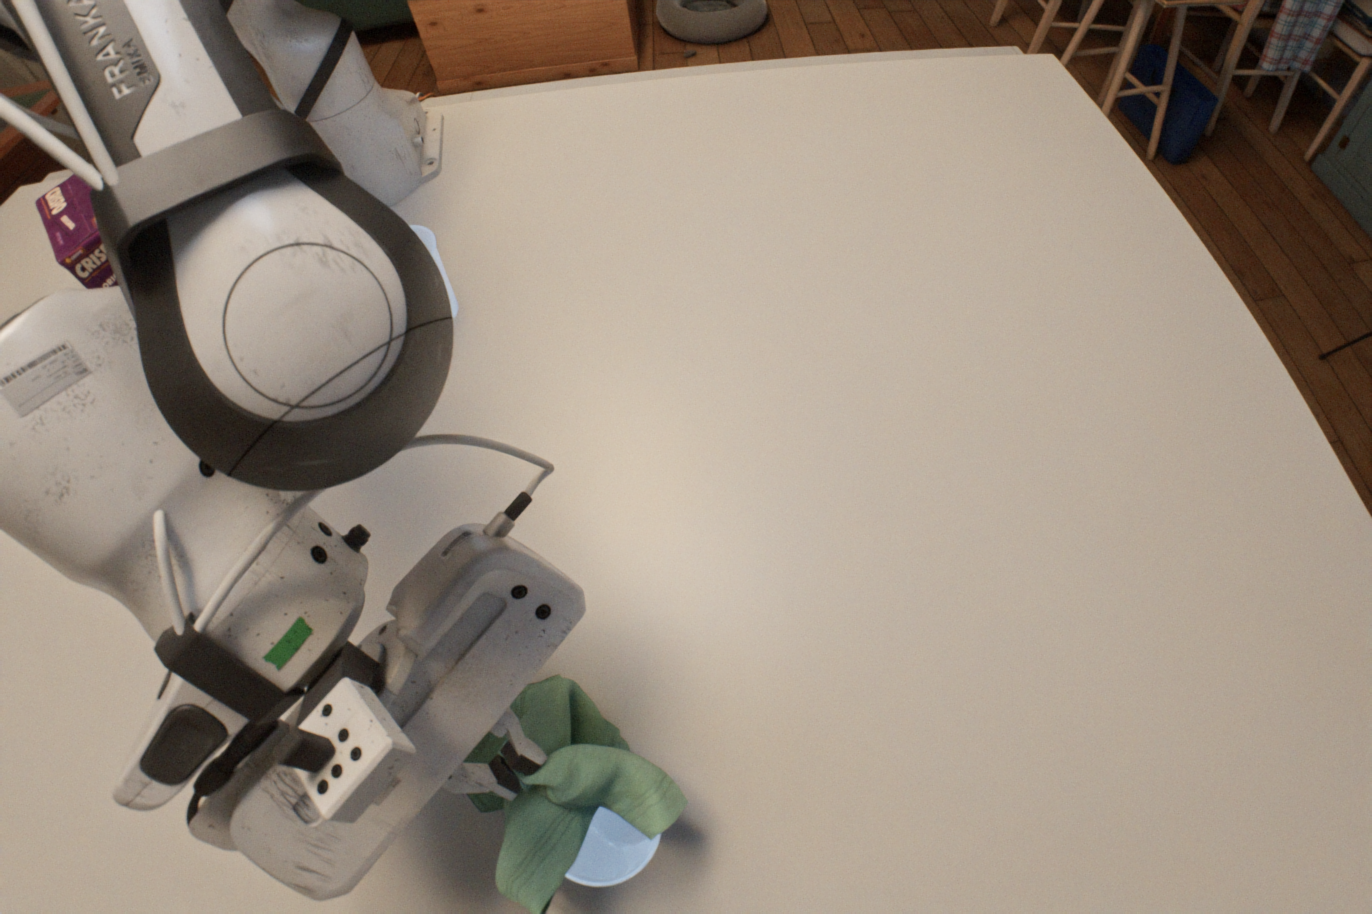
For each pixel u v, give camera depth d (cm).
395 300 18.5
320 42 62.2
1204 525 46.4
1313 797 32.1
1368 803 31.8
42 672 39.5
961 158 79.0
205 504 20.1
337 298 17.1
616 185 77.8
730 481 52.3
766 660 42.8
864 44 247.3
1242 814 31.9
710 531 49.5
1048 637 42.2
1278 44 170.5
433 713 25.4
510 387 59.1
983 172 77.1
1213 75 195.4
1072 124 83.5
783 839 34.5
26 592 43.6
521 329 63.7
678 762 38.2
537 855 26.9
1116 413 54.3
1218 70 234.2
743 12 244.2
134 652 40.7
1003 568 46.1
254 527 21.2
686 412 56.9
